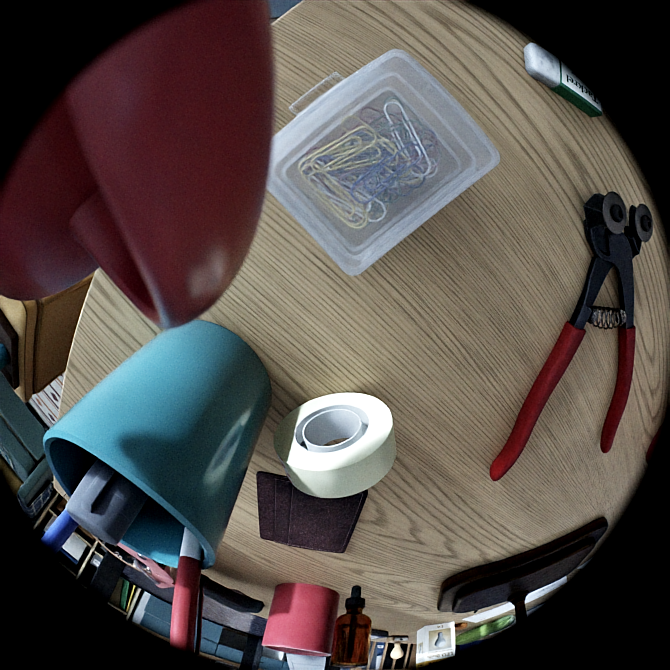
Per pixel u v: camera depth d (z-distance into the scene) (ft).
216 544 0.282
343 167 0.366
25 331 2.011
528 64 0.283
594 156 0.335
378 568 0.820
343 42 0.335
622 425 0.530
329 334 0.518
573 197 0.377
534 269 0.436
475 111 0.357
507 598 0.821
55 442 0.272
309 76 0.366
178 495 0.256
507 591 0.771
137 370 0.358
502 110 0.346
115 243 0.178
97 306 0.552
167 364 0.384
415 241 0.448
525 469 0.598
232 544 0.842
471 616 1.164
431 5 0.278
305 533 0.736
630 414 0.515
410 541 0.735
